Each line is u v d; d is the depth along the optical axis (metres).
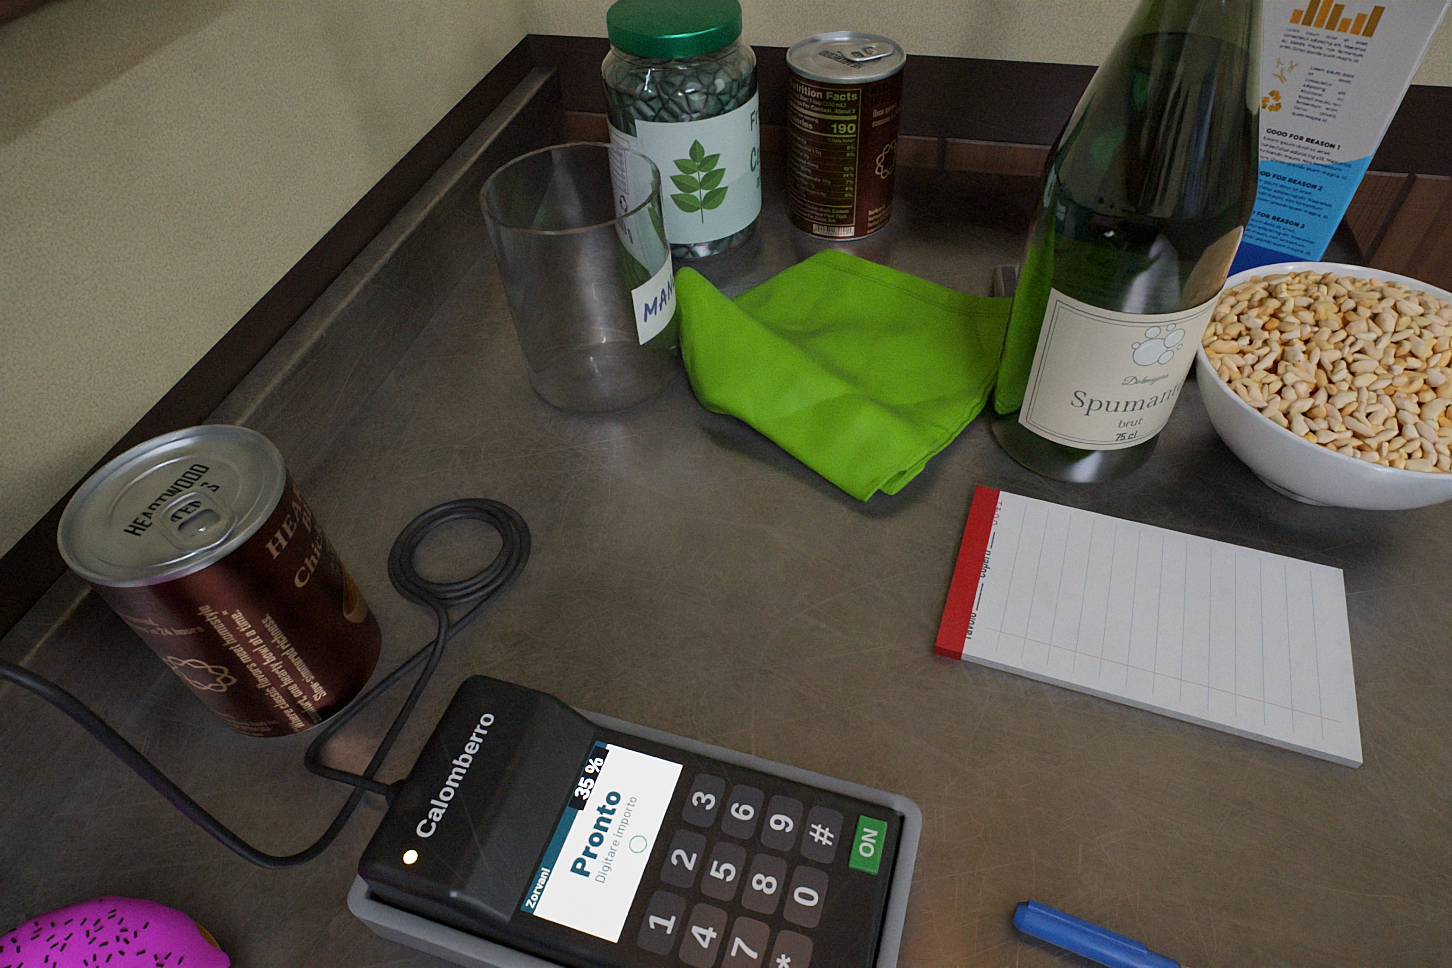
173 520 0.313
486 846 0.289
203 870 0.339
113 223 0.372
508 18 0.663
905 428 0.461
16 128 0.328
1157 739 0.363
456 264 0.596
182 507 0.317
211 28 0.406
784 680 0.388
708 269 0.604
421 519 0.448
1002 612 0.401
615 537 0.446
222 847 0.345
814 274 0.588
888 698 0.380
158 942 0.291
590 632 0.408
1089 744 0.363
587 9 0.671
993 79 0.642
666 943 0.280
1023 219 0.634
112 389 0.383
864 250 0.613
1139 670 0.378
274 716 0.363
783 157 0.707
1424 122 0.599
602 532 0.448
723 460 0.480
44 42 0.334
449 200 0.576
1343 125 0.485
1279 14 0.472
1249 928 0.313
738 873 0.295
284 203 0.467
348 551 0.445
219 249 0.429
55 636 0.346
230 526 0.307
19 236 0.335
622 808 0.310
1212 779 0.351
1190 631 0.390
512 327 0.567
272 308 0.469
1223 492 0.453
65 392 0.362
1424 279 0.677
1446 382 0.378
